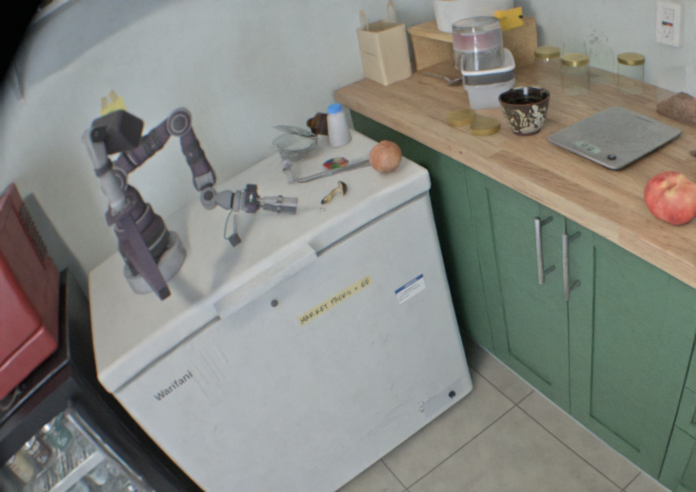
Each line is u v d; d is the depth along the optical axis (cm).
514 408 171.0
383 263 120.6
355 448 143.0
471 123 115.6
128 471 84.0
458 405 172.6
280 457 122.6
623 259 97.6
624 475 151.4
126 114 53.7
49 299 78.3
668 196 81.8
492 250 132.4
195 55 107.6
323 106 147.2
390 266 122.6
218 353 96.7
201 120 119.1
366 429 142.9
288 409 118.2
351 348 125.3
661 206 83.1
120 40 87.3
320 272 108.5
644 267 94.4
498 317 150.5
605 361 122.6
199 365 93.9
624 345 113.5
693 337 94.3
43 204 88.3
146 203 90.2
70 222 98.0
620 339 113.4
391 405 146.1
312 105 144.2
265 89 129.8
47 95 76.3
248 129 132.2
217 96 119.3
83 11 73.3
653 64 128.8
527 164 103.4
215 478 108.2
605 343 118.6
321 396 124.8
